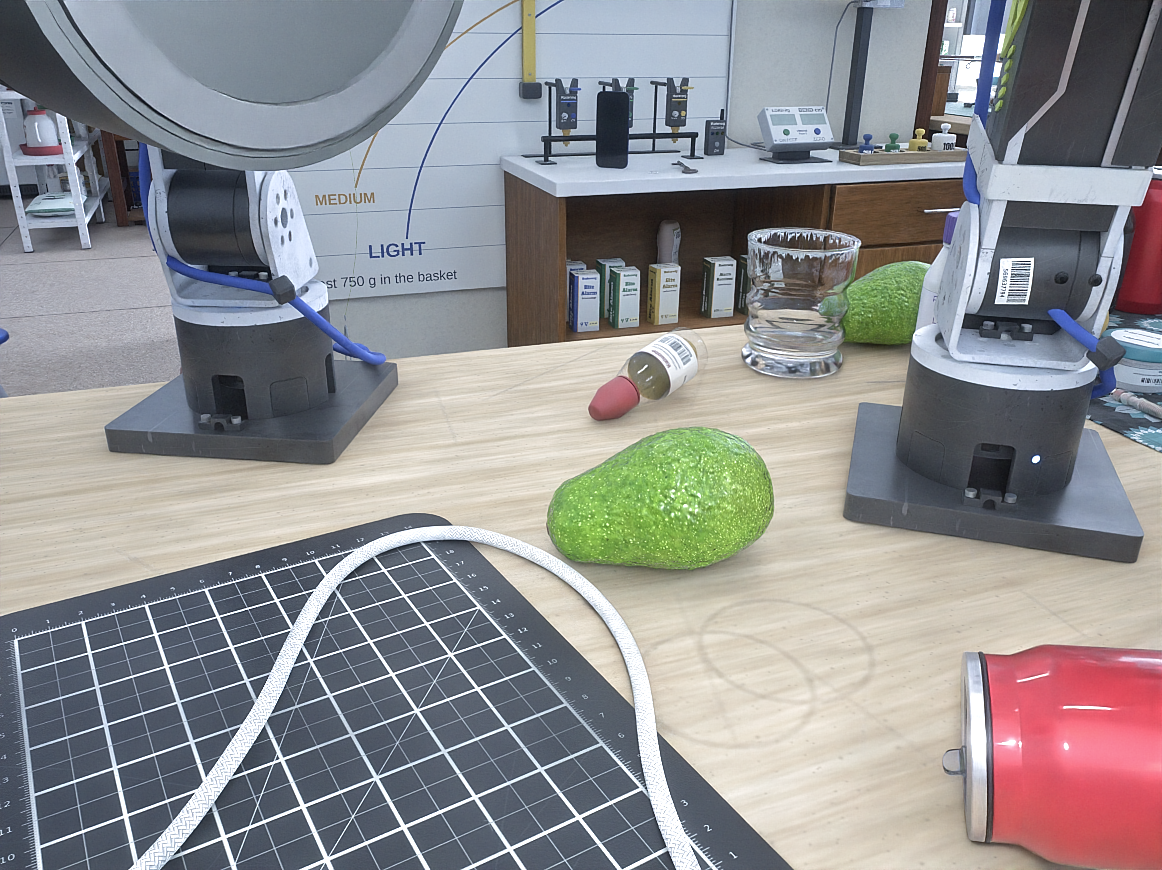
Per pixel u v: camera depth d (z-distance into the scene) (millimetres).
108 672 378
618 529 432
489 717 356
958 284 476
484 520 502
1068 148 417
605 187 2002
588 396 671
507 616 417
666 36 2373
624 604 431
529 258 2246
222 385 639
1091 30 385
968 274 461
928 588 446
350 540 476
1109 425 630
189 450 568
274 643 397
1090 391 494
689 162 2273
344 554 464
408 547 471
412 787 323
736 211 2599
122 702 361
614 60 2351
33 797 317
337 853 297
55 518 499
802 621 421
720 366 734
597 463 569
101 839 301
